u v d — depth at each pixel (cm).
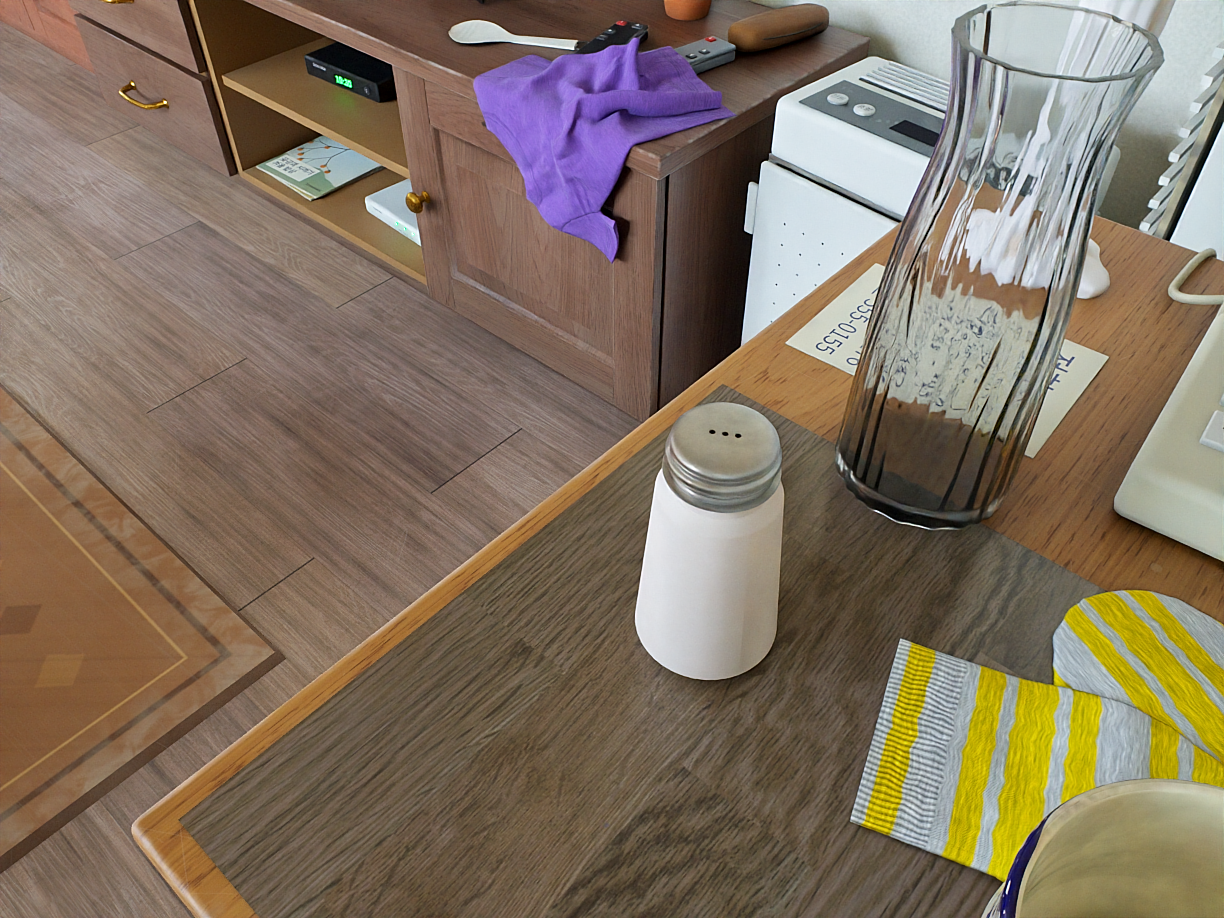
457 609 41.4
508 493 145.0
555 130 122.3
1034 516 45.0
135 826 35.0
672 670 38.4
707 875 33.4
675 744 36.9
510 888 33.2
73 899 103.8
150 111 208.0
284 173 195.1
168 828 34.8
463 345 170.0
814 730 37.3
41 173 213.5
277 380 163.7
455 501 144.0
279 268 187.0
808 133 115.2
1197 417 44.6
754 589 35.4
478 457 150.4
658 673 39.1
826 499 45.7
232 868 33.7
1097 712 37.1
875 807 34.9
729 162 127.7
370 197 184.0
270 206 203.1
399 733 37.3
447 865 33.7
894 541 43.9
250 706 120.0
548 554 43.5
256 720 118.7
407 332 172.7
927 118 111.6
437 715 37.9
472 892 33.1
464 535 139.3
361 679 39.0
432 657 39.7
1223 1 112.9
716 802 35.3
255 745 37.1
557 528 44.6
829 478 46.7
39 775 113.2
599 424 155.5
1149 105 123.9
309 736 37.3
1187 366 48.1
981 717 37.4
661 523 34.6
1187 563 43.0
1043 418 49.6
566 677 39.0
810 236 120.9
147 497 144.9
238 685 121.7
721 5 147.2
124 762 114.3
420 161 149.7
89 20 206.4
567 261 138.4
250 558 136.6
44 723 118.0
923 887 33.1
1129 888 23.6
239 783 35.9
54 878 105.3
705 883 33.3
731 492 32.1
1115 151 106.8
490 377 163.9
